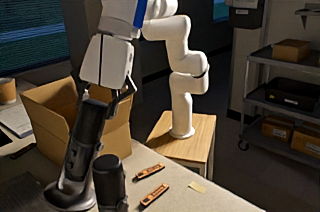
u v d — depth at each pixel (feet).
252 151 7.838
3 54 8.135
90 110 1.798
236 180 6.780
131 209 2.315
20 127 3.627
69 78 3.268
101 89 3.120
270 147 7.098
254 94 7.489
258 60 6.525
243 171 7.073
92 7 8.182
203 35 15.496
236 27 7.793
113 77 1.842
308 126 7.045
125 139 2.882
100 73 1.849
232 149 7.960
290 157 6.794
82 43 8.815
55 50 9.316
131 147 3.145
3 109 4.184
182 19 3.097
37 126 2.871
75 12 8.482
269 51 7.194
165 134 4.319
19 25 8.274
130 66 1.915
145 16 2.050
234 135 8.631
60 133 2.473
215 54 16.968
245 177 6.866
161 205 2.343
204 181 2.592
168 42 3.470
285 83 7.444
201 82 3.682
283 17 7.586
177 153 3.854
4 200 2.258
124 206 1.731
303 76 7.742
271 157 7.557
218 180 6.802
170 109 10.432
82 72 1.886
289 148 7.086
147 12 2.022
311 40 7.288
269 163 7.327
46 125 2.648
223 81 12.877
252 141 7.429
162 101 11.108
